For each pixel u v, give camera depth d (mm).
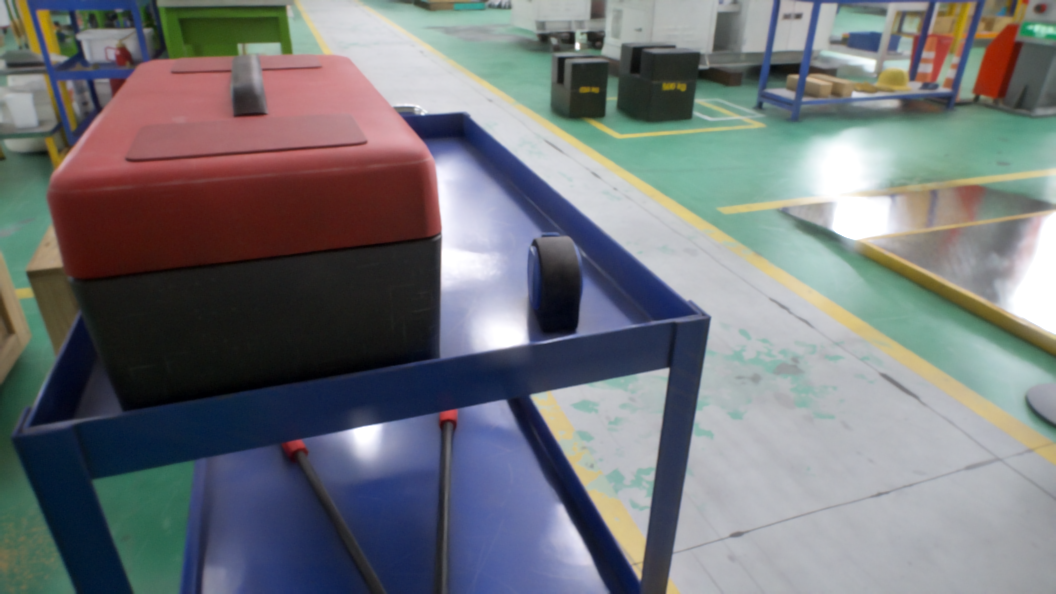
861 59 7578
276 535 789
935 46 5597
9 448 1626
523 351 471
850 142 4329
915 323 2248
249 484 862
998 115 5119
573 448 1661
